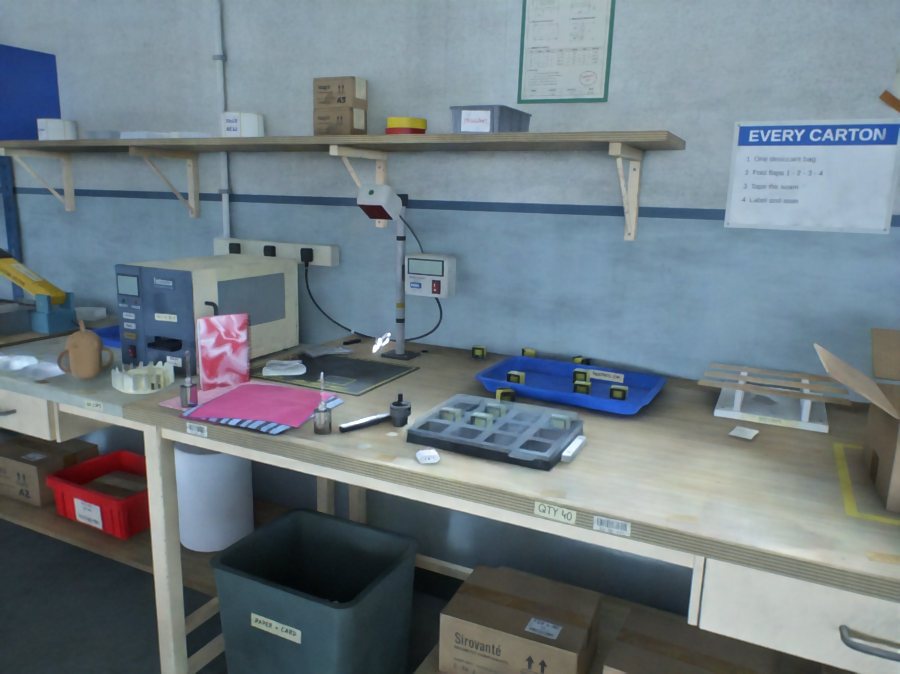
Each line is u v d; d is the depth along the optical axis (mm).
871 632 815
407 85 1827
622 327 1686
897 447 928
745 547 842
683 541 875
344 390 1441
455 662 1453
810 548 838
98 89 2340
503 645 1396
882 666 817
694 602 919
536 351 1798
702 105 1519
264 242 2080
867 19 1360
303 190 2036
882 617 807
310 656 1374
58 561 2227
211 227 2223
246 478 1961
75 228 2518
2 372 1699
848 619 824
